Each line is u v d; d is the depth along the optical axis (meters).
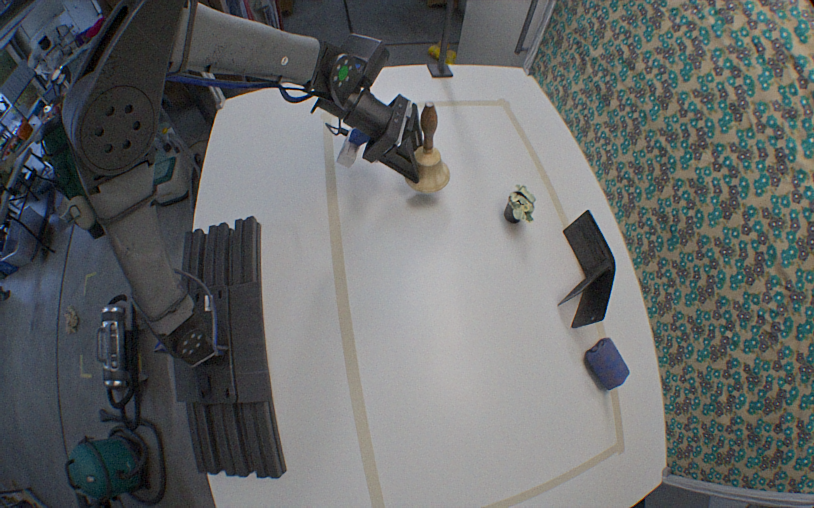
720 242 0.267
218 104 0.622
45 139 0.714
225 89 1.017
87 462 0.590
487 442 0.390
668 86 0.297
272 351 0.436
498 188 0.553
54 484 0.654
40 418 0.855
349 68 0.296
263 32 0.179
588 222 0.444
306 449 0.382
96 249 1.405
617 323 0.458
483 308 0.469
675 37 0.231
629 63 0.364
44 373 1.011
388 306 0.468
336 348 0.442
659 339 0.423
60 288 1.278
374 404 0.413
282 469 0.353
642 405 0.395
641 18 0.280
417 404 0.414
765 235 0.172
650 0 0.236
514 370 0.432
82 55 0.552
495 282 0.485
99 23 1.523
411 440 0.393
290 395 0.413
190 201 1.499
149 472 0.940
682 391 0.342
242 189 0.543
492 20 0.970
